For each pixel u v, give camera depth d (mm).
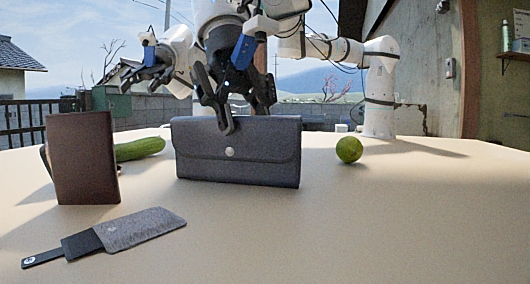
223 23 326
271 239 183
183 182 327
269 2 412
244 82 324
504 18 950
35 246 133
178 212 228
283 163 295
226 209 241
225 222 212
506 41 915
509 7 925
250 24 265
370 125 885
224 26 317
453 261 130
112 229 169
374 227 195
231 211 236
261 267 147
